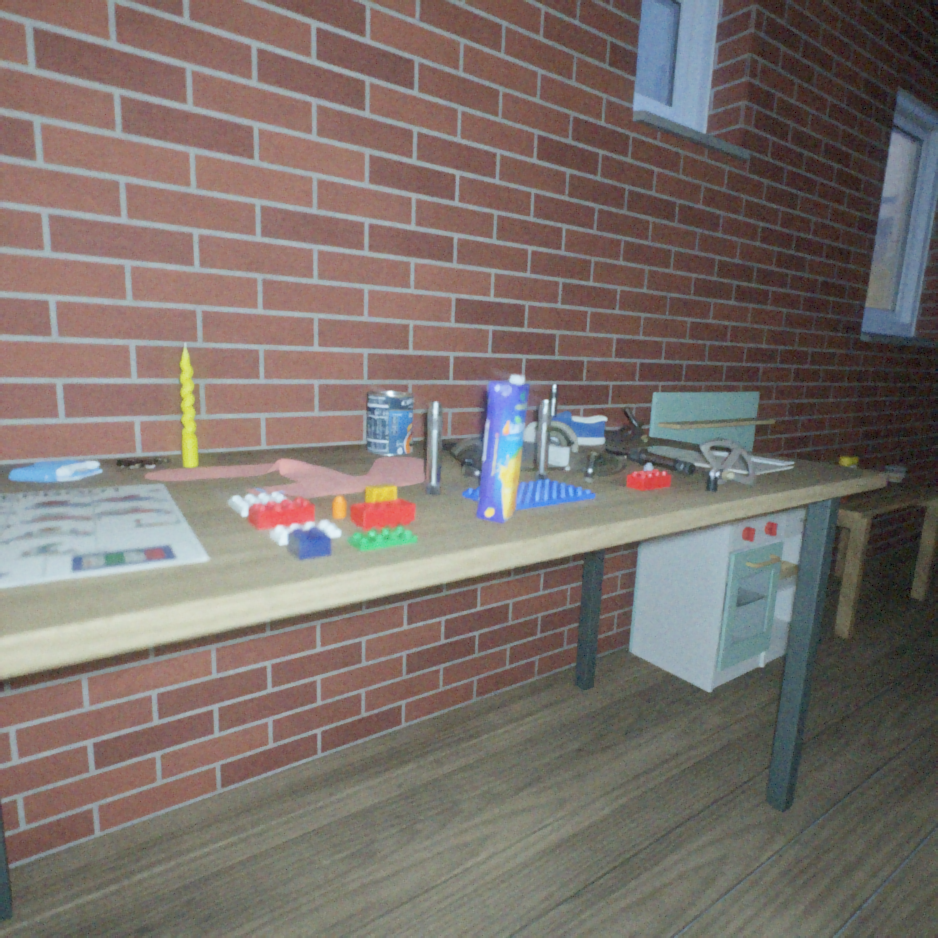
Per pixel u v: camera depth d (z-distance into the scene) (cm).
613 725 157.9
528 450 128.6
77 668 109.9
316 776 135.1
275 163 114.2
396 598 146.7
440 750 145.5
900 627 224.4
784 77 197.6
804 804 132.0
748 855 117.7
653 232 175.3
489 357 150.0
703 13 191.8
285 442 124.5
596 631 172.2
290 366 122.4
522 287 152.0
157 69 101.2
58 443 102.4
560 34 145.4
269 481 89.9
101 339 103.3
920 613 238.1
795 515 185.9
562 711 163.4
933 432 323.4
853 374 260.4
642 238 173.2
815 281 230.0
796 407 238.1
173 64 102.4
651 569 188.5
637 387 183.0
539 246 152.8
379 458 111.2
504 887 108.7
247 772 132.4
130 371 106.6
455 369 144.9
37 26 91.7
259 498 77.0
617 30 155.1
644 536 77.2
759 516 173.9
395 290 132.6
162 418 110.7
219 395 115.6
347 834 119.3
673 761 144.6
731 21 189.8
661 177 173.3
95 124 97.8
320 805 127.3
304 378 124.4
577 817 125.9
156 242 105.4
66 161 96.5
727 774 140.7
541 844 118.5
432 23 126.9
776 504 94.8
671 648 184.8
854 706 170.9
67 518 67.4
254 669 129.2
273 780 133.4
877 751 151.2
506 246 147.1
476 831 121.2
